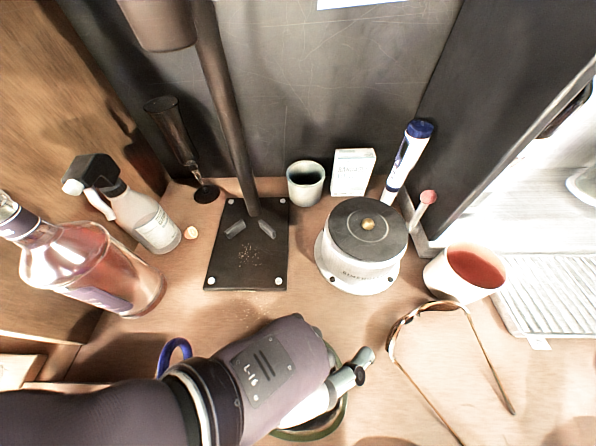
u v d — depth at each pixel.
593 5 0.160
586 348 0.306
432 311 0.344
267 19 0.312
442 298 0.340
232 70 0.365
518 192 0.428
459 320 0.335
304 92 0.390
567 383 0.284
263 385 0.147
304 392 0.159
